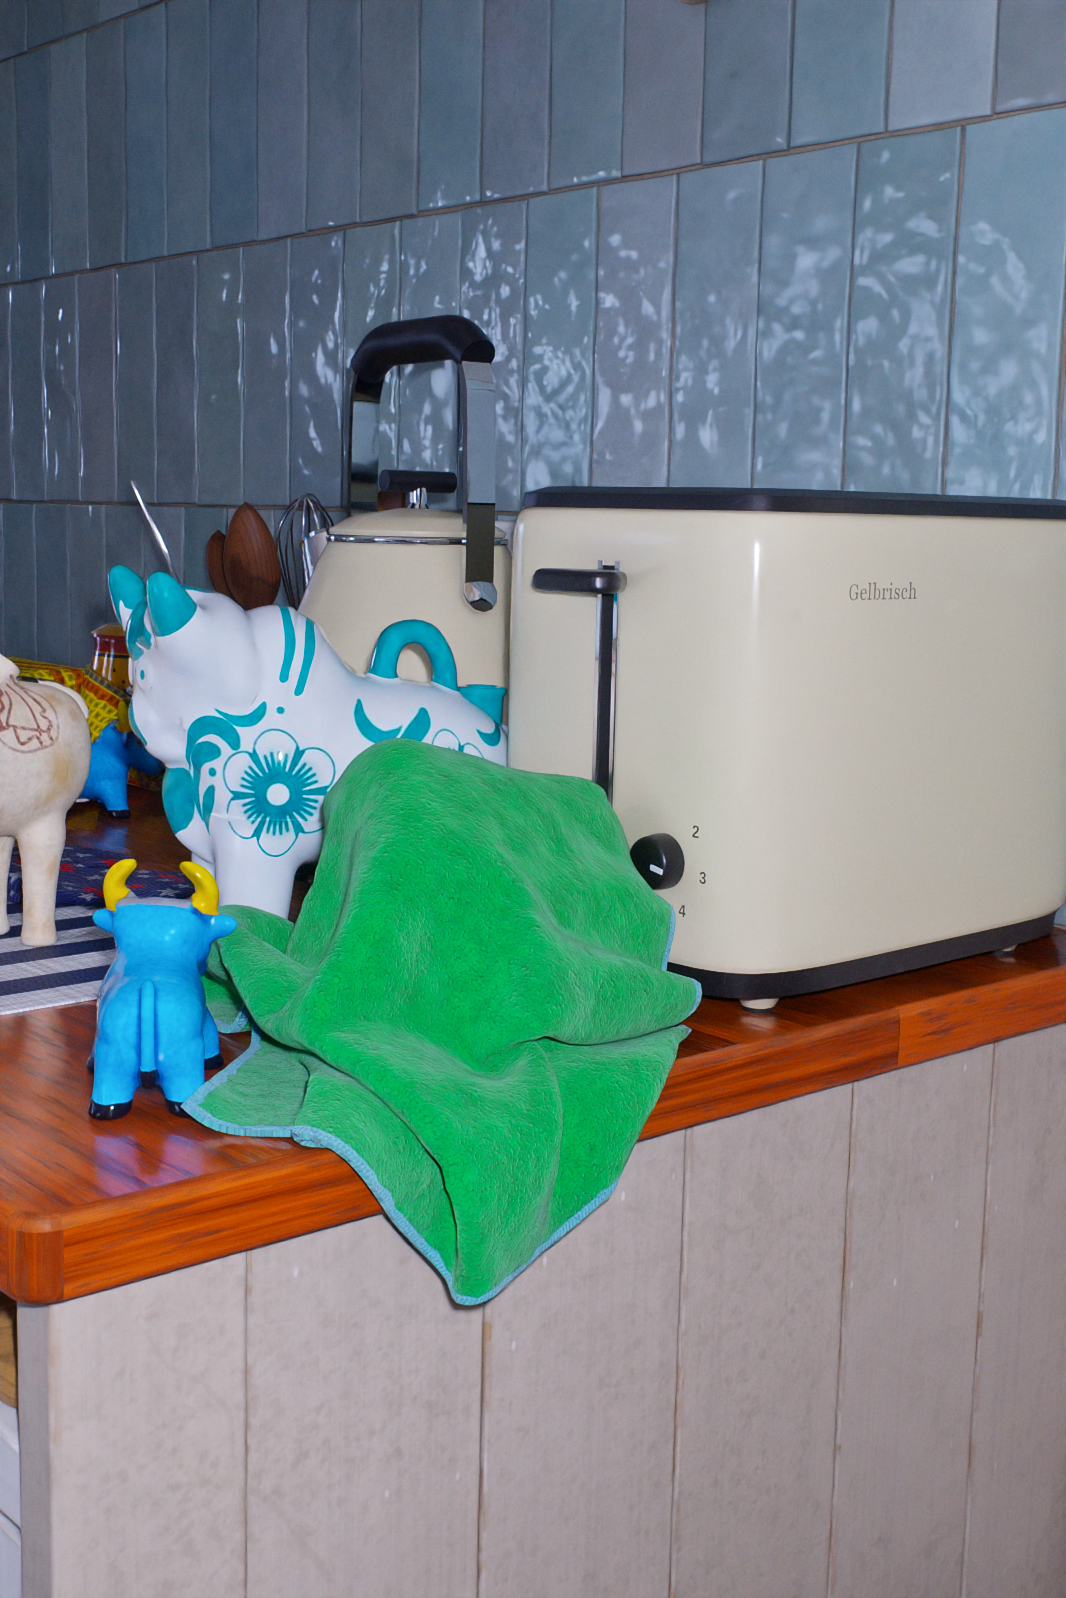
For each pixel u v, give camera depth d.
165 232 1.554
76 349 1.684
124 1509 0.585
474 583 0.999
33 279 1.735
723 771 0.740
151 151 1.560
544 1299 0.699
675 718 0.752
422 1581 0.677
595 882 0.716
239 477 1.498
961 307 0.969
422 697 0.849
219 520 1.524
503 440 1.250
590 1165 0.664
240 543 1.283
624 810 0.778
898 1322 0.850
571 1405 0.716
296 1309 0.624
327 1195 0.603
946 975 0.851
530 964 0.670
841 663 0.748
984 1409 0.906
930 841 0.802
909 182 0.987
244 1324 0.607
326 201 1.379
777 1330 0.793
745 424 1.087
